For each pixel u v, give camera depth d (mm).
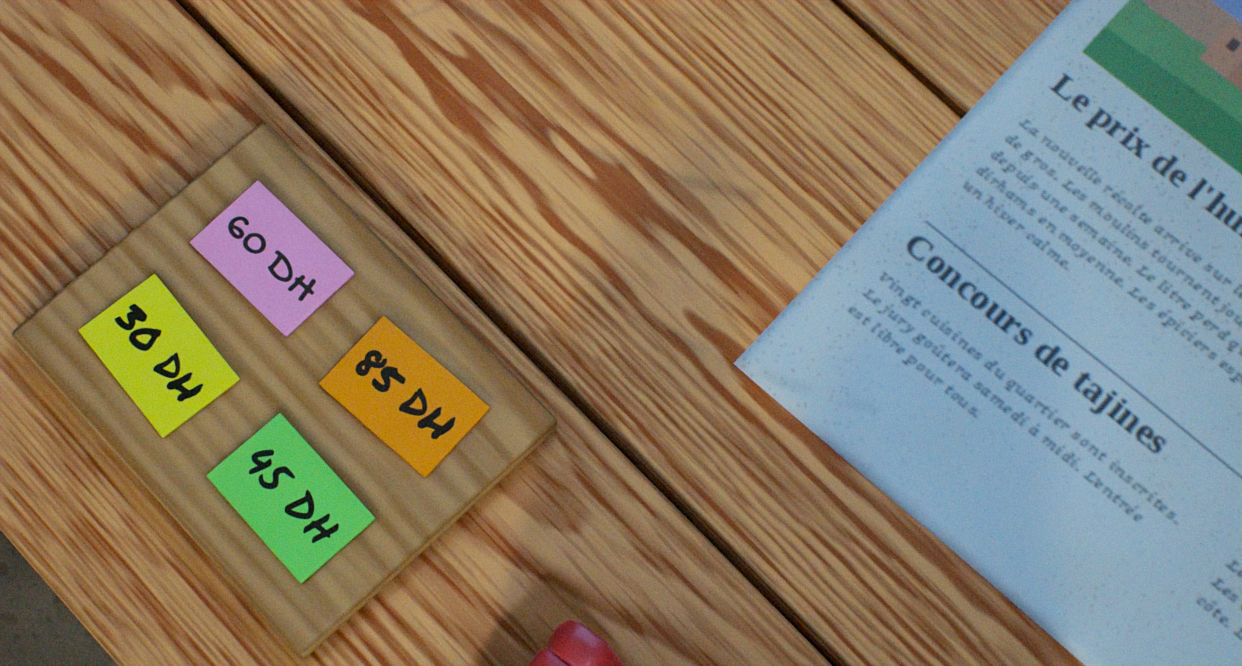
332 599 587
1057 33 647
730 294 623
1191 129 636
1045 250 624
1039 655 587
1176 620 588
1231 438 604
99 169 639
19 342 614
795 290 623
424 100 645
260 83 657
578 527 600
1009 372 612
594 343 619
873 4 653
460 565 598
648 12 653
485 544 599
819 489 603
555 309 623
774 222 630
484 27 653
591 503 603
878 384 612
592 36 651
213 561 595
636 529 600
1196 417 606
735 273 625
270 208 624
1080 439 605
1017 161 634
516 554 598
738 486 604
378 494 596
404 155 639
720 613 592
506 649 590
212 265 620
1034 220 627
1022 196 630
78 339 613
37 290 627
